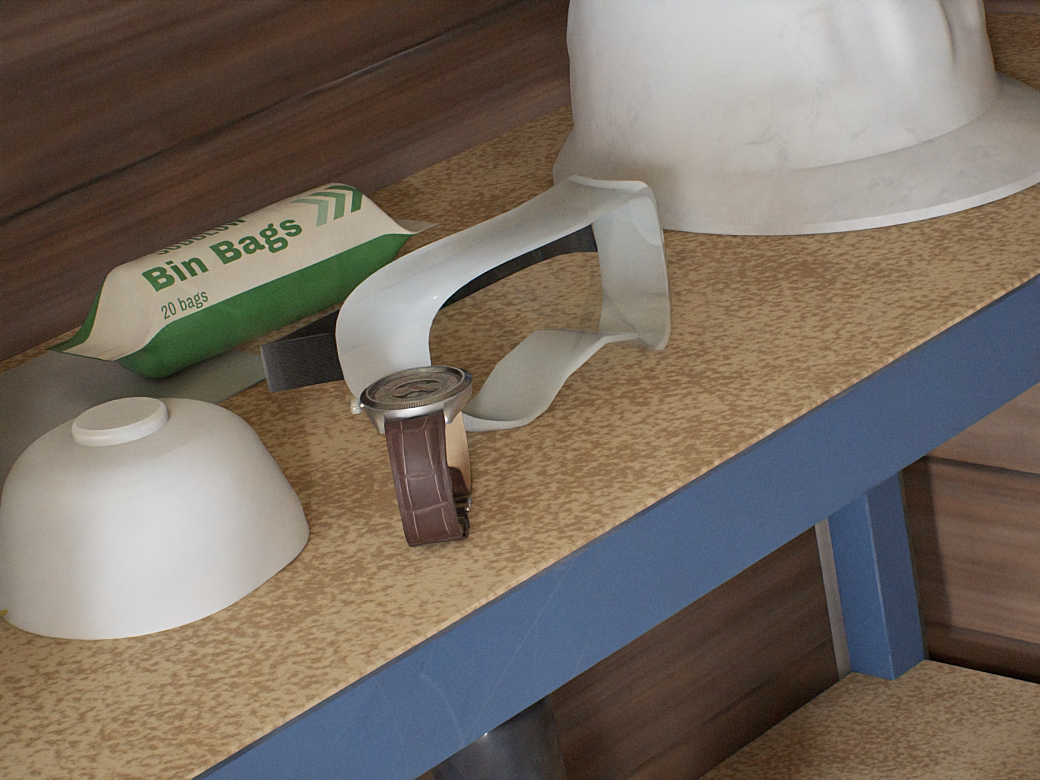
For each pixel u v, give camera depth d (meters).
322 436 1.260
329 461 1.231
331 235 1.390
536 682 1.097
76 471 1.111
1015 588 1.918
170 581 1.100
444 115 1.683
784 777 1.810
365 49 1.636
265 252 1.368
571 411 1.236
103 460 1.113
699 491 1.149
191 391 1.338
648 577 1.133
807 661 1.972
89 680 1.072
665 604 1.142
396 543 1.139
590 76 1.477
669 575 1.142
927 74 1.418
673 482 1.147
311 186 1.619
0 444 1.317
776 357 1.252
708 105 1.421
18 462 1.139
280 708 1.023
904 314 1.273
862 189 1.395
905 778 1.783
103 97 1.515
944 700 1.865
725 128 1.420
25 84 1.480
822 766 1.814
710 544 1.157
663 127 1.439
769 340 1.273
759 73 1.409
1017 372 1.287
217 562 1.108
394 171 1.661
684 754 1.892
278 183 1.603
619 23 1.452
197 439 1.121
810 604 1.965
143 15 1.527
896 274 1.322
